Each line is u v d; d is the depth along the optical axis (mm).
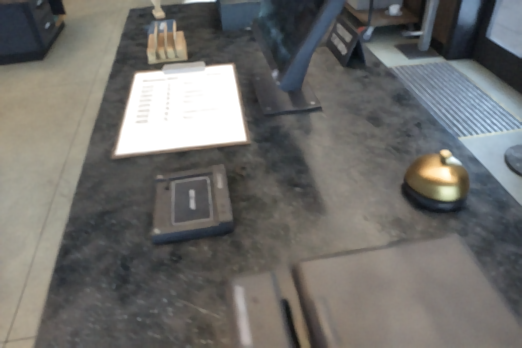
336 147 609
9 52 3209
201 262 448
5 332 1391
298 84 733
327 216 496
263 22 726
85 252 467
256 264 443
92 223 504
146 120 685
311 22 545
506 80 2659
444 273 272
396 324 245
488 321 242
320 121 669
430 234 467
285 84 583
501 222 476
